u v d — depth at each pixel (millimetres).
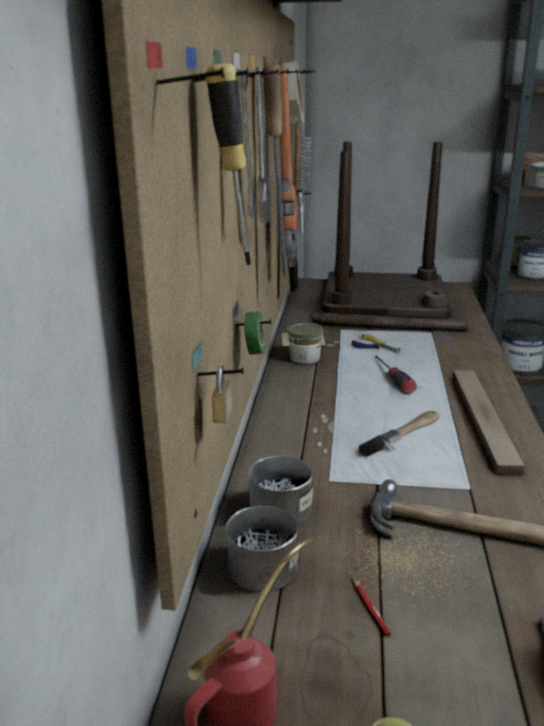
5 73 387
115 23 473
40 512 456
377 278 2182
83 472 528
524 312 2696
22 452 427
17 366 416
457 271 2664
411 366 1594
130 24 484
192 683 776
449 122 2449
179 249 647
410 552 983
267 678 688
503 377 1535
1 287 393
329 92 2460
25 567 437
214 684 679
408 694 758
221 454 904
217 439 873
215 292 823
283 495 1014
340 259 1902
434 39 2347
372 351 1683
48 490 467
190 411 718
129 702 666
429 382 1512
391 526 1000
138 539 676
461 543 1000
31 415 437
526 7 2272
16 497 421
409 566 956
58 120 458
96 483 556
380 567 957
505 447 1209
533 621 856
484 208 2555
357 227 2645
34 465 444
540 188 2241
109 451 584
